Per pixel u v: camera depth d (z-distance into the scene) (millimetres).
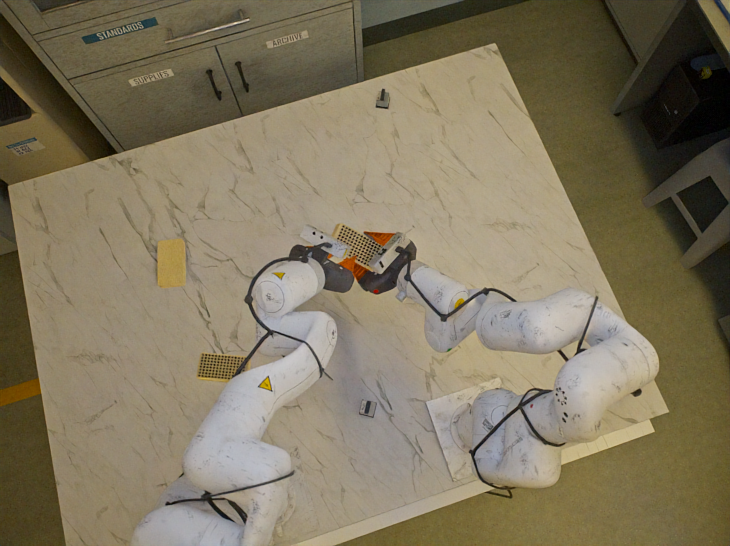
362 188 1598
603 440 1398
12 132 1961
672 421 2176
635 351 875
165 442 1411
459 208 1576
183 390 1447
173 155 1637
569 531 2072
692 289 2321
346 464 1389
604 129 2536
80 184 1616
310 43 1883
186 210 1587
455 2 2596
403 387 1440
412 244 1240
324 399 1434
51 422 1429
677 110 2289
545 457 981
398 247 1162
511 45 2669
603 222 2410
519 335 937
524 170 1605
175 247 1525
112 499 1375
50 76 2093
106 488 1383
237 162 1627
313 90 2109
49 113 1973
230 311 1503
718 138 2514
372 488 1373
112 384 1454
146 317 1502
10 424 2213
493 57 1713
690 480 2115
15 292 2365
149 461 1399
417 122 1654
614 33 2678
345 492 1371
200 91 1928
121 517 1363
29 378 2263
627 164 2485
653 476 2121
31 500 2133
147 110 1932
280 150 1636
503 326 971
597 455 2145
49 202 1601
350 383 1445
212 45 1760
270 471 784
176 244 1528
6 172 2137
